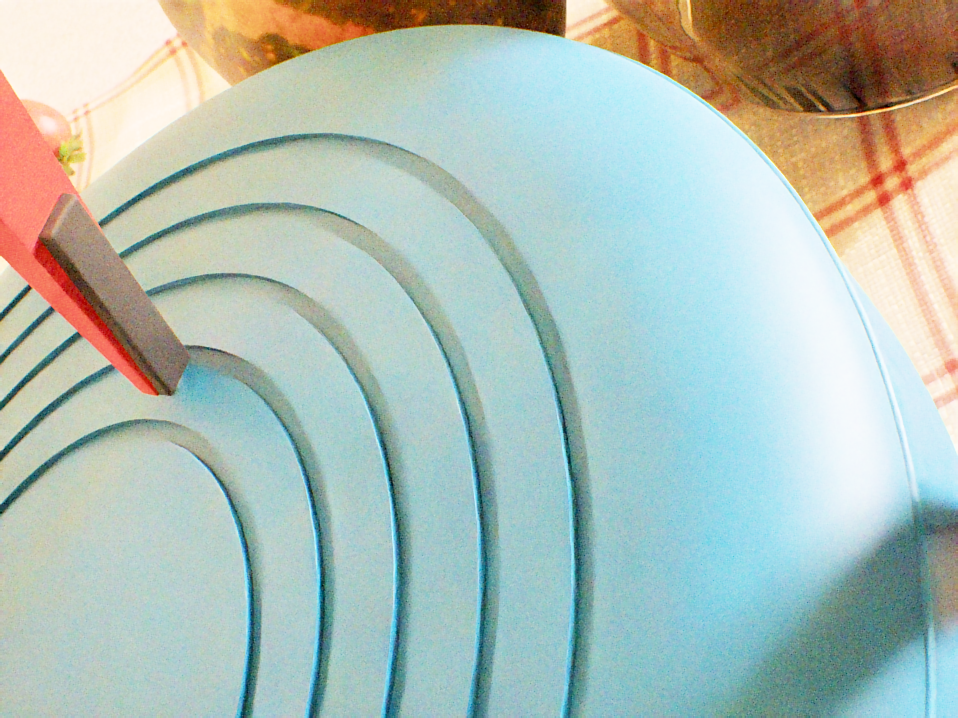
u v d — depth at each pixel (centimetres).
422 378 14.0
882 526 10.8
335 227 16.5
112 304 15.4
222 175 18.7
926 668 10.4
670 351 12.0
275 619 13.8
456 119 15.7
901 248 20.4
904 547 10.8
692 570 10.8
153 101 35.0
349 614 13.1
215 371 16.6
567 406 12.6
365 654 12.8
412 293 14.9
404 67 17.0
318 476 14.5
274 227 17.2
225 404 16.1
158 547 15.7
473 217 14.8
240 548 14.7
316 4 22.3
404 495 13.5
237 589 14.4
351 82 17.6
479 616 12.1
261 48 23.2
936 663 10.6
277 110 18.5
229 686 13.8
